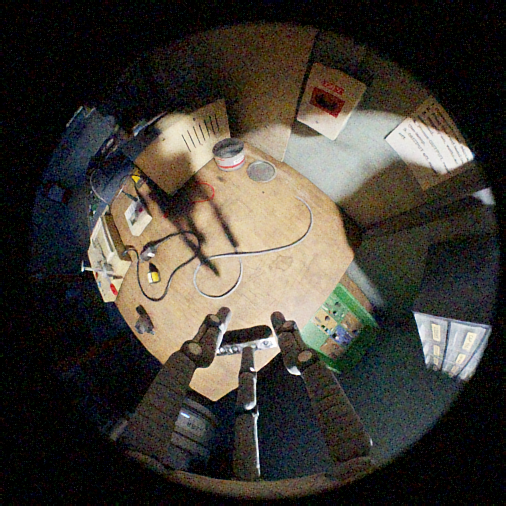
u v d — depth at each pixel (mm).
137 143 120
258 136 258
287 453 188
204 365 58
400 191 138
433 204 81
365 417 188
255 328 275
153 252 252
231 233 285
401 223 161
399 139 71
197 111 136
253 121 216
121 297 251
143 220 247
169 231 276
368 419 167
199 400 416
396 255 249
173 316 263
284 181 302
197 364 54
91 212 233
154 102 194
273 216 294
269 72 74
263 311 278
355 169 186
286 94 114
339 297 557
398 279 293
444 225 82
